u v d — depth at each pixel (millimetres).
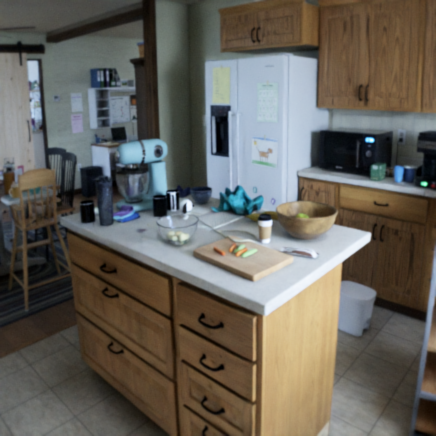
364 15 3148
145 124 5058
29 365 2610
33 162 6455
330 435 2045
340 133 3338
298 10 3250
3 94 5925
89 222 2176
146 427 2125
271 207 3513
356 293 2896
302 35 3290
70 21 5562
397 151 3362
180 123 5082
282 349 1509
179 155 5144
